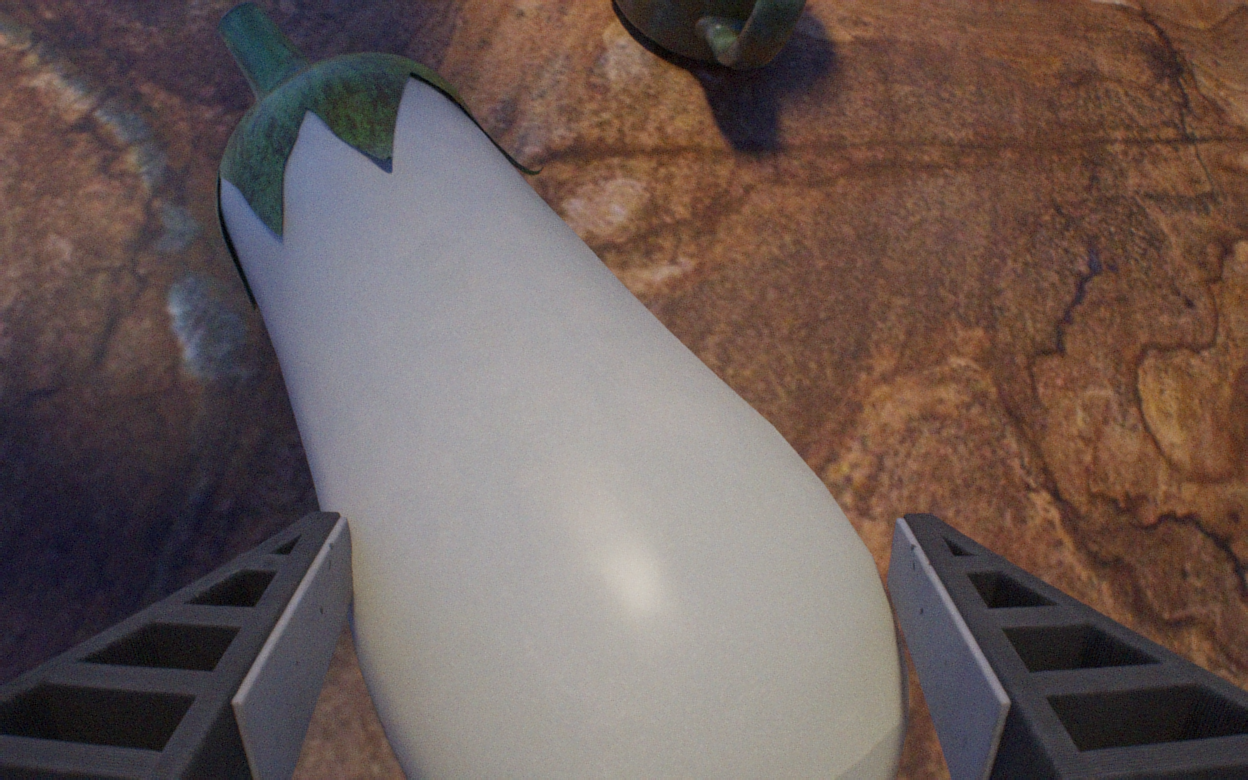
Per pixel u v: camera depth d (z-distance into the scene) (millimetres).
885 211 410
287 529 120
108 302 296
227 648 100
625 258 360
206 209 322
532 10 410
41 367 280
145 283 303
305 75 151
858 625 118
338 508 131
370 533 124
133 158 323
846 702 112
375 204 141
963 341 388
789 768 107
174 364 293
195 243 315
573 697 105
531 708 106
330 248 140
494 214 144
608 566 110
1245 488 397
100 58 339
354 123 147
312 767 251
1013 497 358
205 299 307
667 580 110
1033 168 454
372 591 123
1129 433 391
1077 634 101
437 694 113
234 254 168
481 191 147
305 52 366
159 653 100
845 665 114
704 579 110
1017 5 522
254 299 166
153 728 89
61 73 331
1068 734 82
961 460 360
